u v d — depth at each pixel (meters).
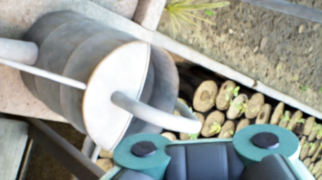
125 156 0.073
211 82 1.466
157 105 0.703
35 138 0.974
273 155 0.071
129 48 0.548
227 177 0.073
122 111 0.574
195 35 1.542
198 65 1.646
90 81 0.529
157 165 0.071
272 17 1.878
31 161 1.273
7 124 0.947
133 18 0.815
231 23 1.678
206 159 0.073
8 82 0.655
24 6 0.616
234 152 0.074
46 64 0.593
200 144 0.075
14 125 0.961
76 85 0.524
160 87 0.695
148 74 0.707
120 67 0.544
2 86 0.651
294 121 2.192
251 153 0.072
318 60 2.464
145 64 0.569
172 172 0.072
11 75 0.653
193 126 0.580
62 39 0.588
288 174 0.067
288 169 0.068
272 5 0.737
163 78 0.680
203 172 0.073
